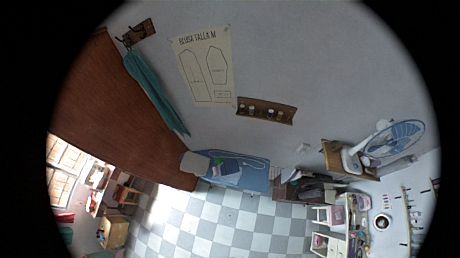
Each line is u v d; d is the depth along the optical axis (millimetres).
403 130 161
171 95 517
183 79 416
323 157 786
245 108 533
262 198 1548
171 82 431
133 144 493
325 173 1061
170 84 443
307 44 207
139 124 506
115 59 204
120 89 306
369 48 117
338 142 488
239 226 1350
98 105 223
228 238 1263
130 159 485
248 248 1201
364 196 754
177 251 1104
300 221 1369
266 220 1393
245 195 1566
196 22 186
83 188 584
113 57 189
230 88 446
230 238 1264
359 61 171
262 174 853
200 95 506
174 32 207
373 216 648
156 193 1497
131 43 189
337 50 182
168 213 1365
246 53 288
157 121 656
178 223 1310
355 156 496
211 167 872
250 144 880
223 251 1170
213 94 491
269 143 806
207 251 1154
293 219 1389
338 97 331
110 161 348
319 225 1316
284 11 137
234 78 395
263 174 853
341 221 955
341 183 677
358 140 486
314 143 664
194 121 733
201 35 231
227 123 694
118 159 399
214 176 834
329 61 227
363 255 511
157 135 691
